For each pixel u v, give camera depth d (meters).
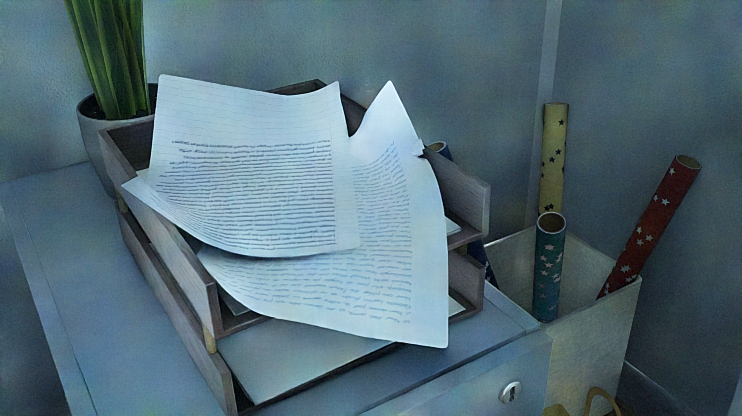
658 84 1.227
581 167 1.444
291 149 0.776
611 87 1.318
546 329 1.224
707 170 1.192
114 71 0.821
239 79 1.081
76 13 0.782
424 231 0.630
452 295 0.696
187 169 0.747
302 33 1.103
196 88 0.785
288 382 0.596
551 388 1.321
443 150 1.260
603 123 1.360
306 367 0.610
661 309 1.369
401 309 0.568
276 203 0.681
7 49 0.897
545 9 1.347
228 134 0.784
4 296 1.034
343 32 1.140
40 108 0.948
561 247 1.075
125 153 0.758
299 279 0.576
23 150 0.960
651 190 1.307
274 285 0.570
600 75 1.332
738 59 1.088
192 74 1.039
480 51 1.307
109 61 0.813
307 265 0.591
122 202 0.752
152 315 0.698
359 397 0.597
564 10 1.362
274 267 0.592
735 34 1.081
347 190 0.698
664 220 1.224
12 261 1.018
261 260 0.600
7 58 0.902
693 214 1.242
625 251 1.291
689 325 1.321
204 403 0.596
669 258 1.316
